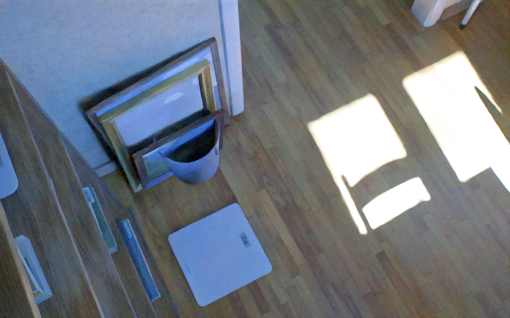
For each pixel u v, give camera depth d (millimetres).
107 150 1899
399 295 1842
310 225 1944
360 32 2272
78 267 833
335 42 2254
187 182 2003
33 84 1398
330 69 2202
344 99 2146
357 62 2213
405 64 2207
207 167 1885
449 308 1822
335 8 2323
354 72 2195
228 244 1896
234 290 1835
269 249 1911
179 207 1977
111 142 1636
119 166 2025
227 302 1840
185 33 1524
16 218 865
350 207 1969
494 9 2312
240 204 1979
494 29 2270
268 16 2311
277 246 1915
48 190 883
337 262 1890
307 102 2143
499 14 2301
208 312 1828
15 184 869
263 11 2321
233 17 1548
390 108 2127
